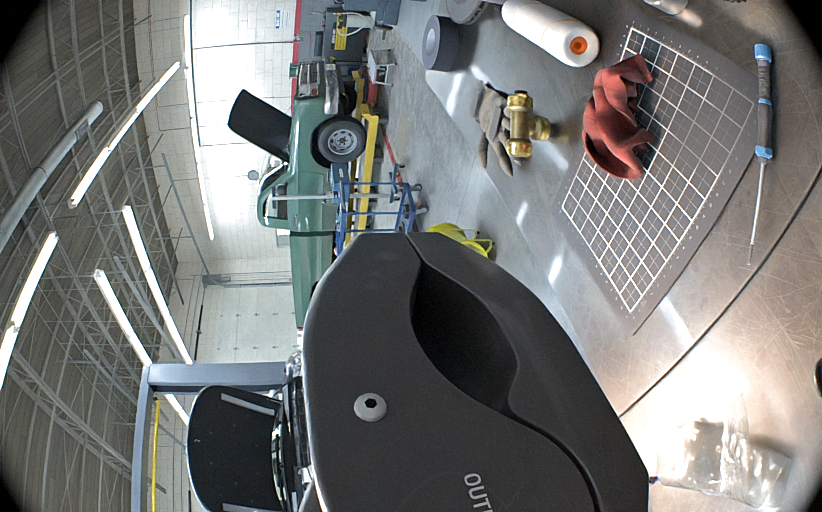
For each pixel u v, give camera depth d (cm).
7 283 322.1
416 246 12.9
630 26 33.7
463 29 78.3
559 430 7.3
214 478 293.2
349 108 725.9
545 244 56.5
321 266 772.9
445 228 289.6
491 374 10.1
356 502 5.8
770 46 18.4
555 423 7.4
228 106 849.9
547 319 9.9
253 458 341.7
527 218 61.0
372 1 140.0
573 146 48.1
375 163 695.5
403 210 432.8
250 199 1057.4
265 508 312.0
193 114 768.5
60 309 462.6
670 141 32.0
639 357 38.3
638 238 38.0
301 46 791.1
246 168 985.8
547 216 55.5
